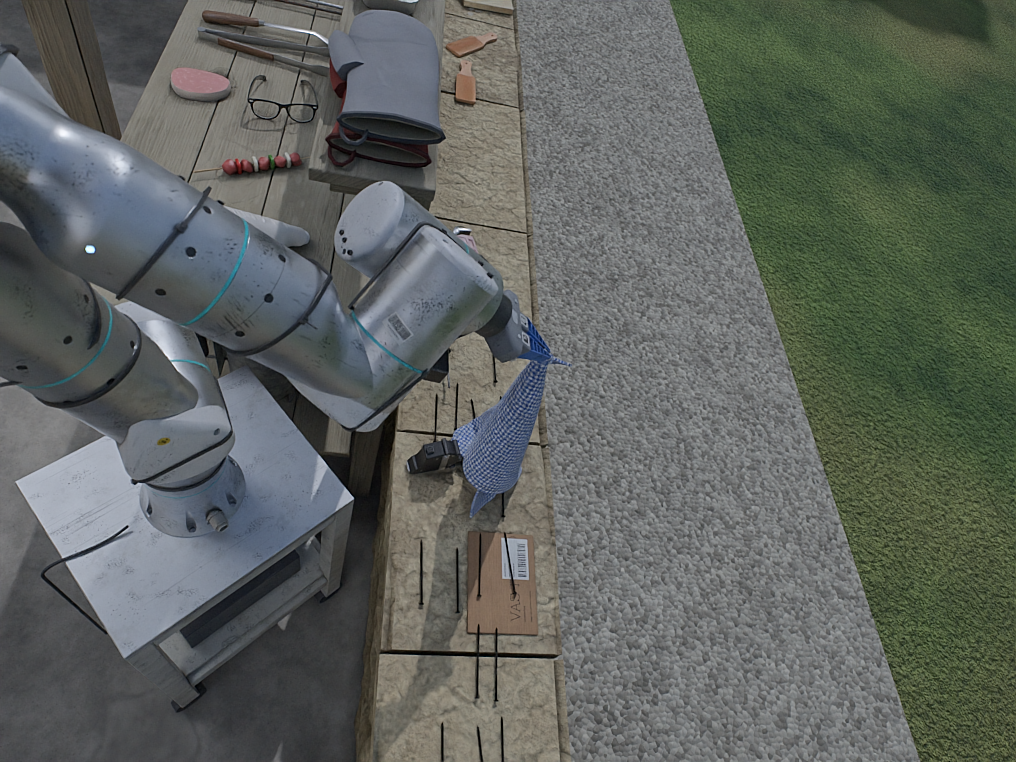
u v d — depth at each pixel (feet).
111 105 6.695
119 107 7.889
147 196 1.506
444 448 3.926
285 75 4.958
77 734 4.493
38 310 1.616
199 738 4.651
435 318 2.036
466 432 4.232
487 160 5.941
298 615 5.261
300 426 5.237
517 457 3.639
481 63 6.810
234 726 4.742
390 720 3.283
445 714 3.359
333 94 3.104
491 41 7.075
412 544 3.808
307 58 5.142
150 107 4.414
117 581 3.199
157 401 2.143
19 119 1.386
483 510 4.037
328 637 5.226
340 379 1.997
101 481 3.438
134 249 1.508
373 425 2.188
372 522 5.831
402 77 2.961
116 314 1.936
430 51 3.203
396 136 2.830
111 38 8.538
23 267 1.556
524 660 3.607
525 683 3.541
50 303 1.643
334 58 2.974
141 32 8.751
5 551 4.999
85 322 1.769
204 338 4.782
